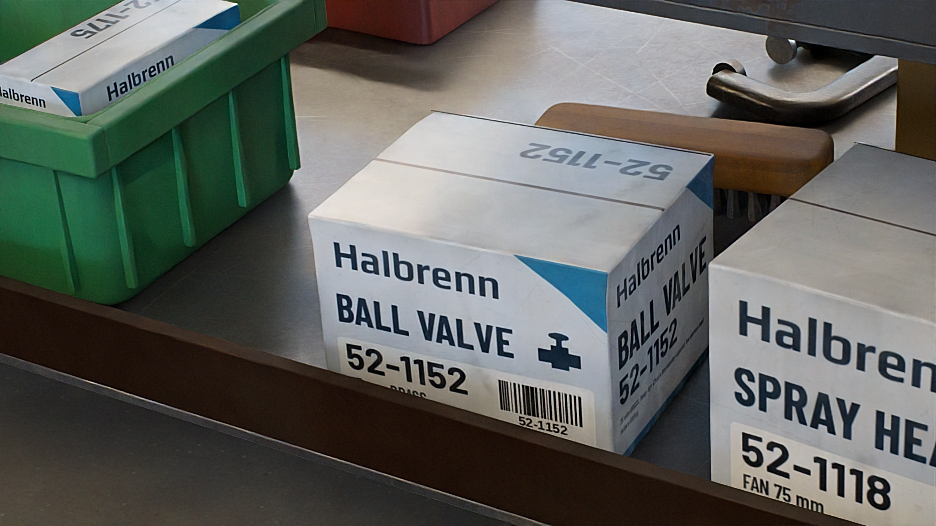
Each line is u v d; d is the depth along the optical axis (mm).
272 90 1288
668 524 966
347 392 1041
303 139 1389
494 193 1062
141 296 1223
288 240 1270
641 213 1034
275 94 1292
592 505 986
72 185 1171
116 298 1208
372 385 1040
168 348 1098
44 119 1149
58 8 1386
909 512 939
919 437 918
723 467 994
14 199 1201
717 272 946
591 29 1515
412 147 1113
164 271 1238
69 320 1132
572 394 1030
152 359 1109
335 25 1542
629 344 1027
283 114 1305
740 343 956
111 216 1182
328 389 1047
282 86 1297
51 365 1157
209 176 1253
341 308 1073
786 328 938
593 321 1004
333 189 1324
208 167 1250
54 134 1139
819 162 1222
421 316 1051
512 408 1052
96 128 1135
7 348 1171
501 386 1048
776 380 953
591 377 1020
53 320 1139
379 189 1074
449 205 1054
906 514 941
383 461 1049
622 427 1039
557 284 1005
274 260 1250
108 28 1238
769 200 1275
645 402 1060
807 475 966
